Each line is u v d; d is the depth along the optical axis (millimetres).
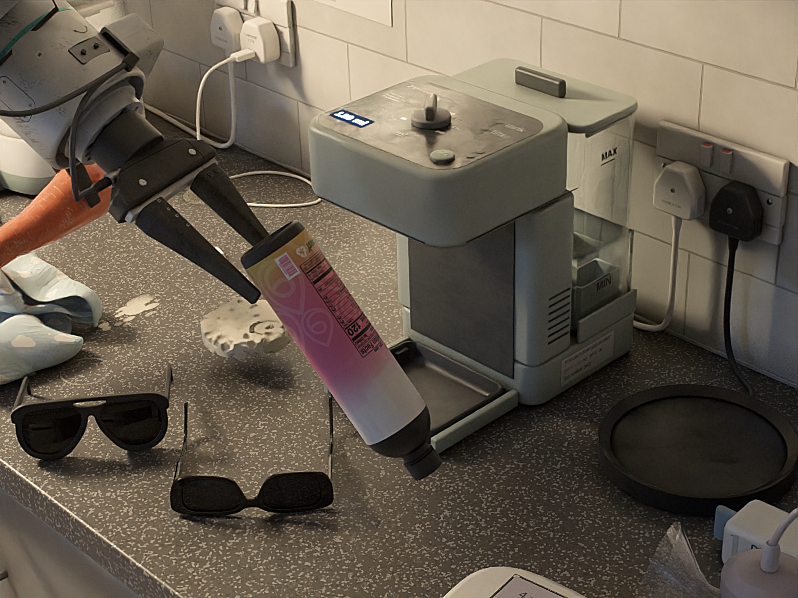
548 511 1328
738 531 1229
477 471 1383
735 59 1395
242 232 1141
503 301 1427
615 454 1374
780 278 1451
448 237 1289
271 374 1537
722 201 1427
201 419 1470
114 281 1718
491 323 1451
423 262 1492
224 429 1454
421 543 1295
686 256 1528
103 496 1367
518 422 1449
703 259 1513
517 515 1325
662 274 1561
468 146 1306
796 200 1404
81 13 1811
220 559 1285
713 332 1539
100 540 1318
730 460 1358
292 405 1486
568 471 1378
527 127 1337
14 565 1600
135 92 1168
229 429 1454
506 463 1392
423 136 1327
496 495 1351
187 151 1141
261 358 1564
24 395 1517
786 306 1459
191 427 1459
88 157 1132
